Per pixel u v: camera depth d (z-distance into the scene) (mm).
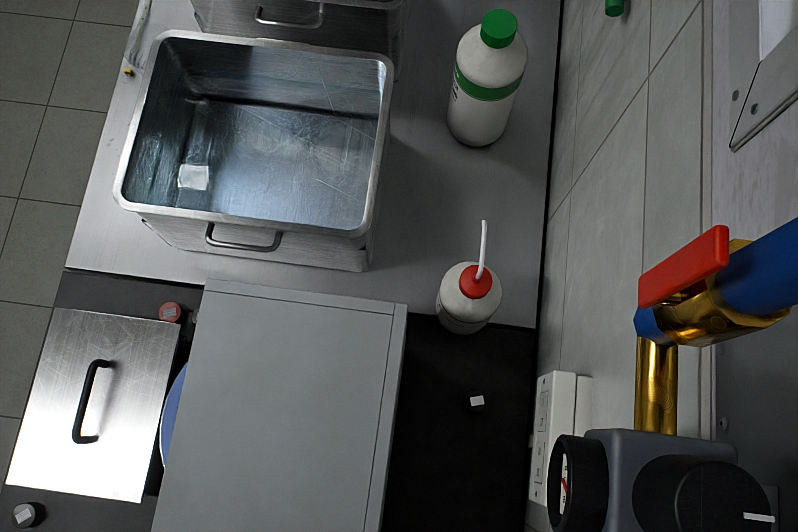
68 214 1832
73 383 775
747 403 316
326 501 544
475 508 795
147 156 772
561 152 870
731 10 392
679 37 478
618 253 559
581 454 278
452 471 807
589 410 579
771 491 281
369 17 809
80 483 745
